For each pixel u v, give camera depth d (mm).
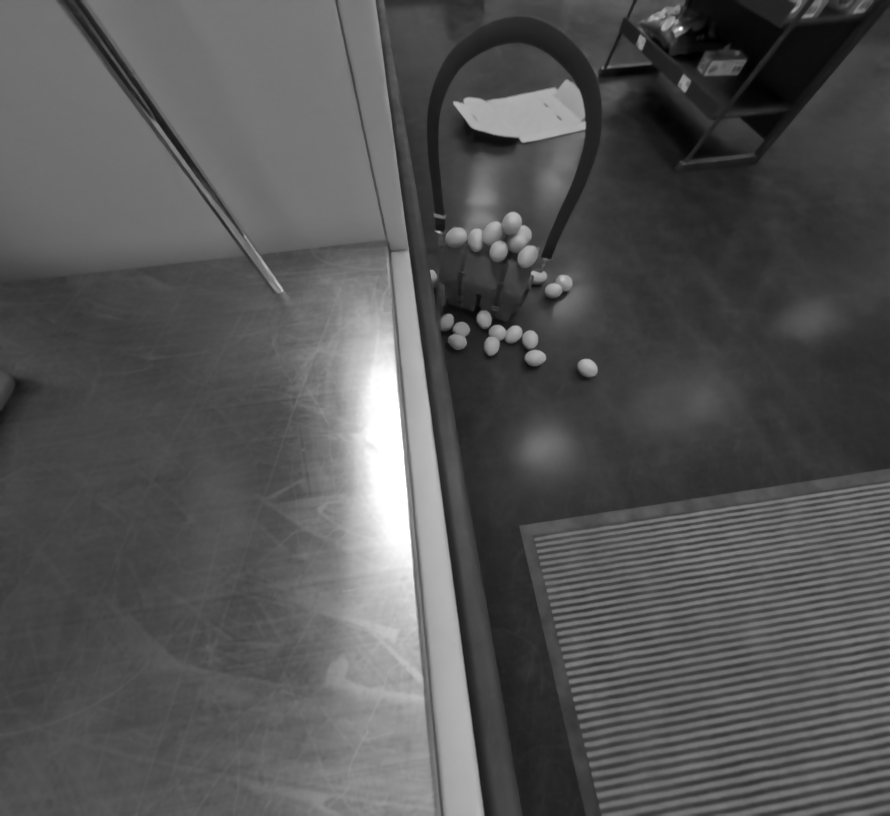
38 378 220
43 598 161
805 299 882
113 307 247
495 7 1947
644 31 1296
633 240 1002
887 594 571
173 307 246
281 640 151
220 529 174
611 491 666
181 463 191
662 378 782
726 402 750
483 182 1155
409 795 128
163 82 168
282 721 138
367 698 141
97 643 152
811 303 875
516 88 1472
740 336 832
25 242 235
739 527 624
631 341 832
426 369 280
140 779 131
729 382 773
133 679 146
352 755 133
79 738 137
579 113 1330
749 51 1139
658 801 465
